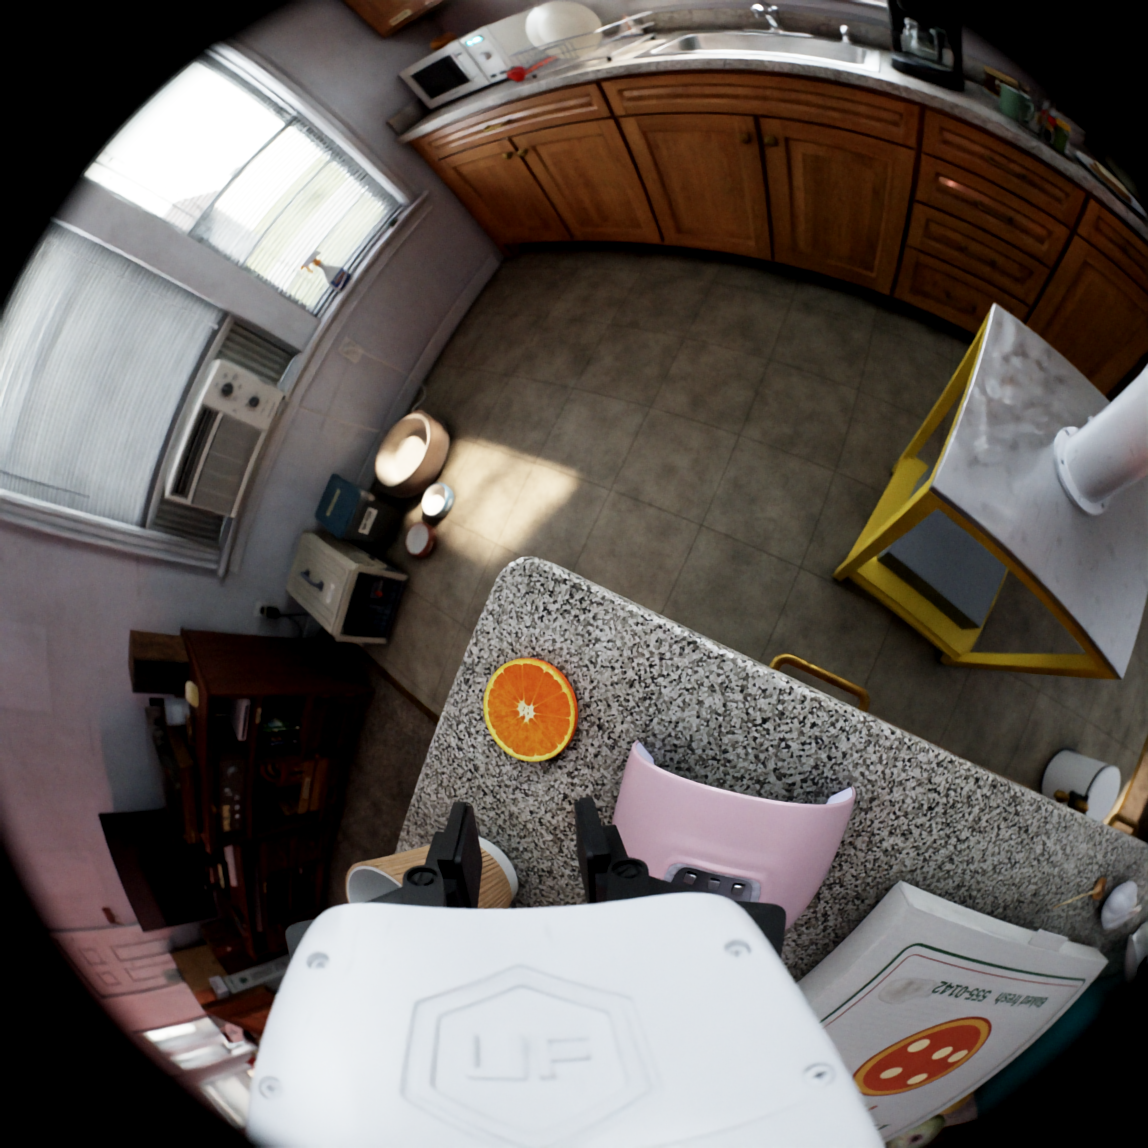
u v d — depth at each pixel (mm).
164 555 898
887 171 518
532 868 281
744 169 755
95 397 466
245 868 1108
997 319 344
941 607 788
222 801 946
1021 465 331
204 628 1146
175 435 840
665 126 686
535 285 1571
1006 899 147
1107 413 191
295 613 1570
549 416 1422
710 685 260
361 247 1096
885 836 203
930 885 180
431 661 1450
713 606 1153
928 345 995
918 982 131
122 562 742
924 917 146
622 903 74
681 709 264
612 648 285
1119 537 253
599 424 1351
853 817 214
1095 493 255
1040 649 776
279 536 1376
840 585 1041
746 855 183
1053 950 81
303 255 922
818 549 1074
